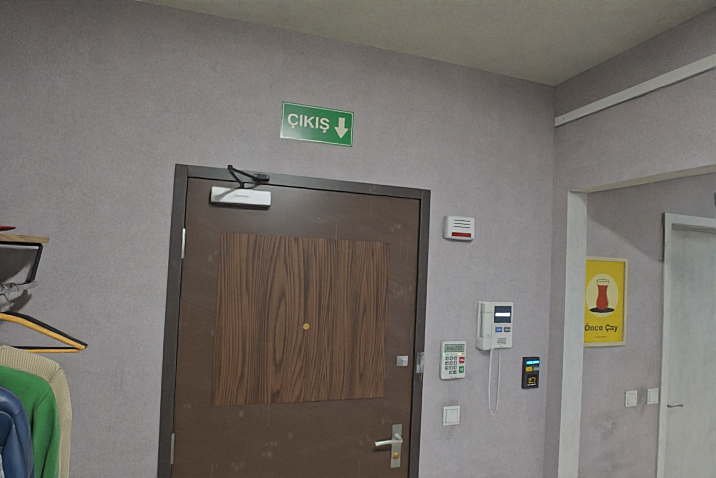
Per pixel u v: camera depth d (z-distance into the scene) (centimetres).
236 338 161.3
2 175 139.5
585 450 211.5
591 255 216.0
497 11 151.6
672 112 152.2
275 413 165.1
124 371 149.3
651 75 160.9
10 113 140.6
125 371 149.4
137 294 151.5
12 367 96.8
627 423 220.7
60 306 143.8
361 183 177.6
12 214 140.1
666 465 239.8
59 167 144.9
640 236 227.2
